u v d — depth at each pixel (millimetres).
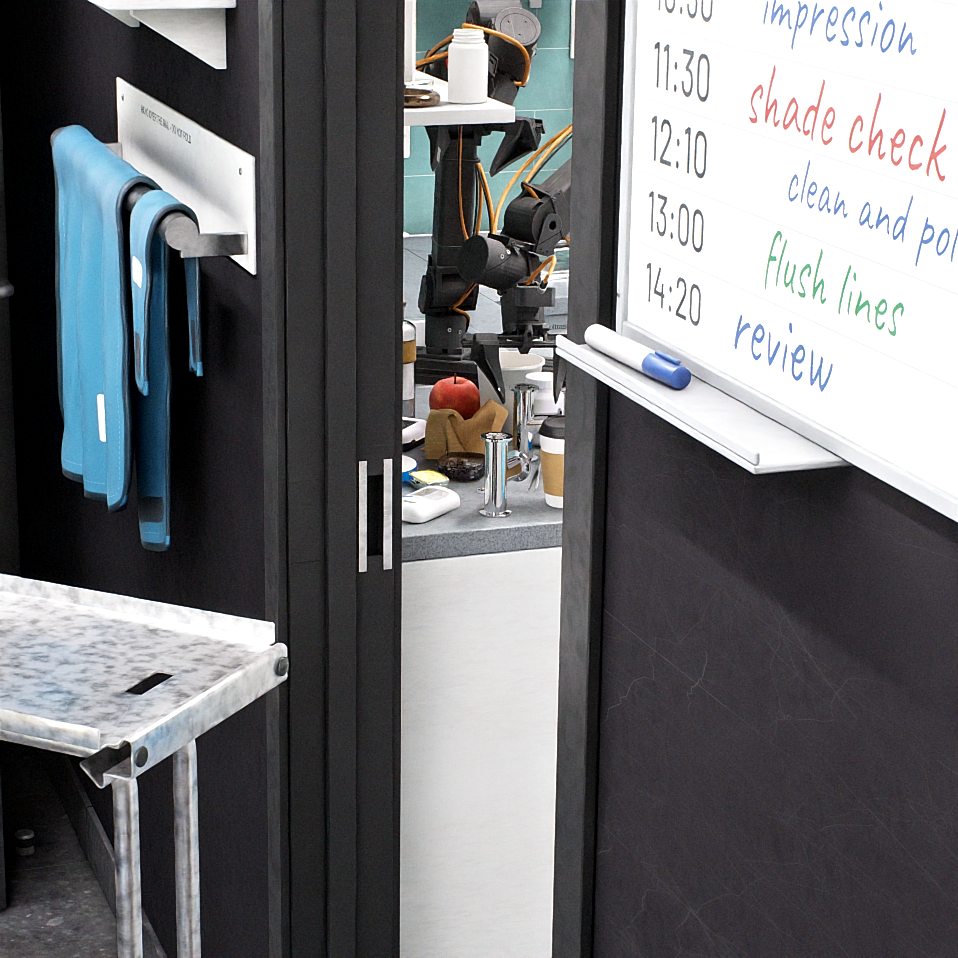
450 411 3270
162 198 2809
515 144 3172
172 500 3320
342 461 2719
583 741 1885
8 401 4613
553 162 4845
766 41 1501
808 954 1571
